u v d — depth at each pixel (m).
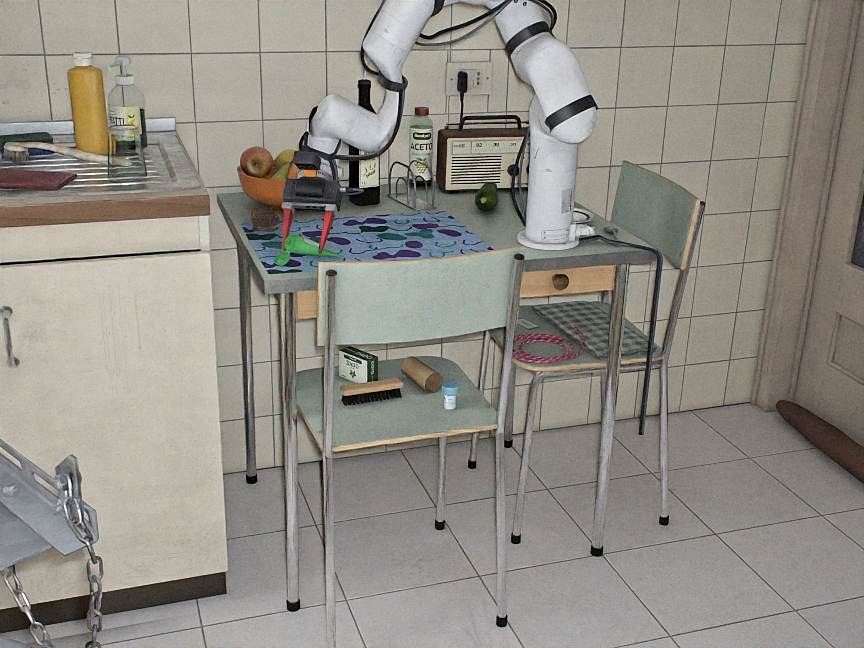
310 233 2.127
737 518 2.553
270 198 2.222
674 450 2.873
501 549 2.088
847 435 2.906
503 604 2.123
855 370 2.871
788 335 3.035
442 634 2.112
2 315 1.780
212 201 2.427
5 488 1.150
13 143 2.005
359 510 2.543
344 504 2.567
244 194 2.413
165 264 1.853
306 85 2.400
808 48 2.771
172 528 2.045
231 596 2.212
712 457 2.841
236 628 2.114
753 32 2.723
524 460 2.351
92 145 2.070
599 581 2.295
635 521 2.528
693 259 2.920
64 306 1.822
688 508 2.593
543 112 1.960
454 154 2.429
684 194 2.283
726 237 2.929
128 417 1.933
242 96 2.363
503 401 1.986
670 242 2.338
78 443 1.921
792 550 2.429
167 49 2.276
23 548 1.060
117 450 1.950
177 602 2.189
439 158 2.474
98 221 1.768
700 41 2.683
